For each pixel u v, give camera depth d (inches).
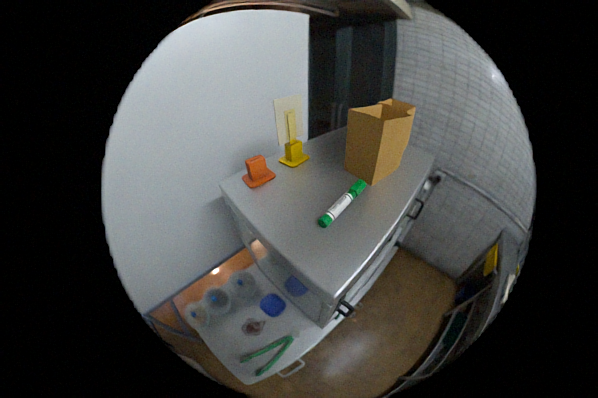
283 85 23.00
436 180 44.83
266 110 23.26
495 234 34.42
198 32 9.13
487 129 27.54
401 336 39.56
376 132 12.29
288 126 15.75
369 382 25.79
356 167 15.57
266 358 15.31
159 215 16.39
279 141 15.71
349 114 13.42
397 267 61.92
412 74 36.25
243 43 14.78
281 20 15.63
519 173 21.80
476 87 24.10
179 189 18.01
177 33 6.38
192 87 13.62
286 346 16.86
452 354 15.20
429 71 32.18
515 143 20.26
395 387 19.45
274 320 20.62
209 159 20.06
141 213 13.75
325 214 11.59
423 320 42.60
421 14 19.81
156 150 13.45
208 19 8.46
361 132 13.44
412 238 63.49
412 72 35.88
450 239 50.25
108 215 7.58
